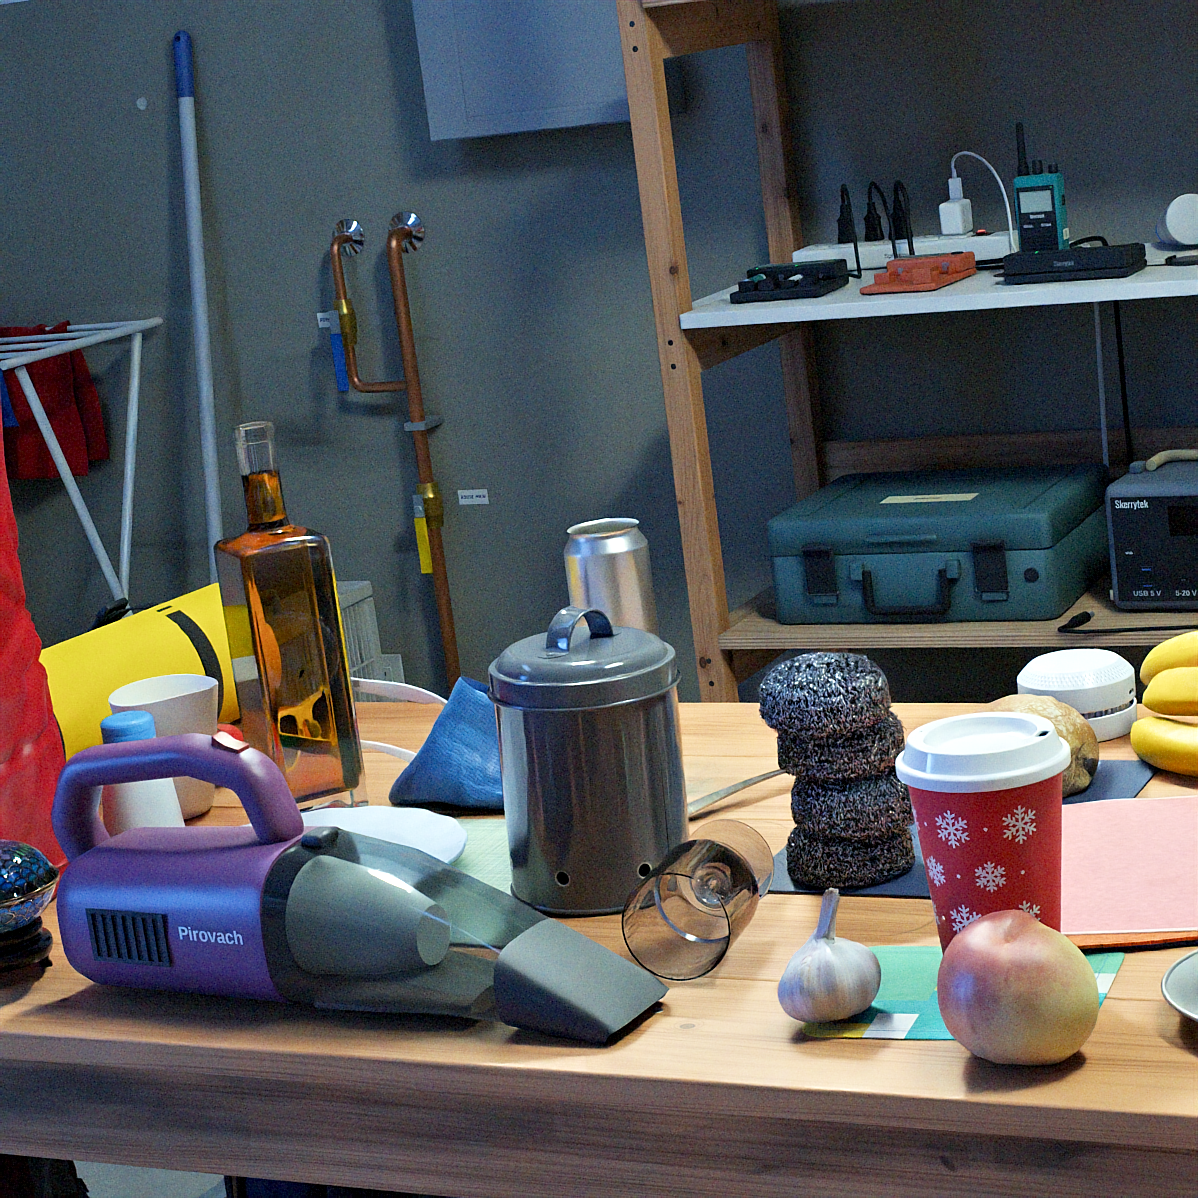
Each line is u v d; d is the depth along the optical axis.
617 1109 1.559
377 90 4.004
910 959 1.608
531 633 4.122
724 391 3.881
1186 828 1.754
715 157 3.797
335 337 4.048
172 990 1.695
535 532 4.075
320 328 4.149
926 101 3.645
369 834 1.955
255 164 4.127
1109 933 1.590
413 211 4.028
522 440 4.045
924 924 1.667
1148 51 3.500
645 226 3.387
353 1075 1.580
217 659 2.293
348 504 4.207
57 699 2.146
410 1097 1.622
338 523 4.224
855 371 3.786
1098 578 3.495
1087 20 3.524
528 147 3.920
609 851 1.748
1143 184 3.546
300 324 4.163
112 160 4.238
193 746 1.670
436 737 2.005
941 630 3.358
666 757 1.759
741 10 3.585
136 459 4.362
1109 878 1.682
